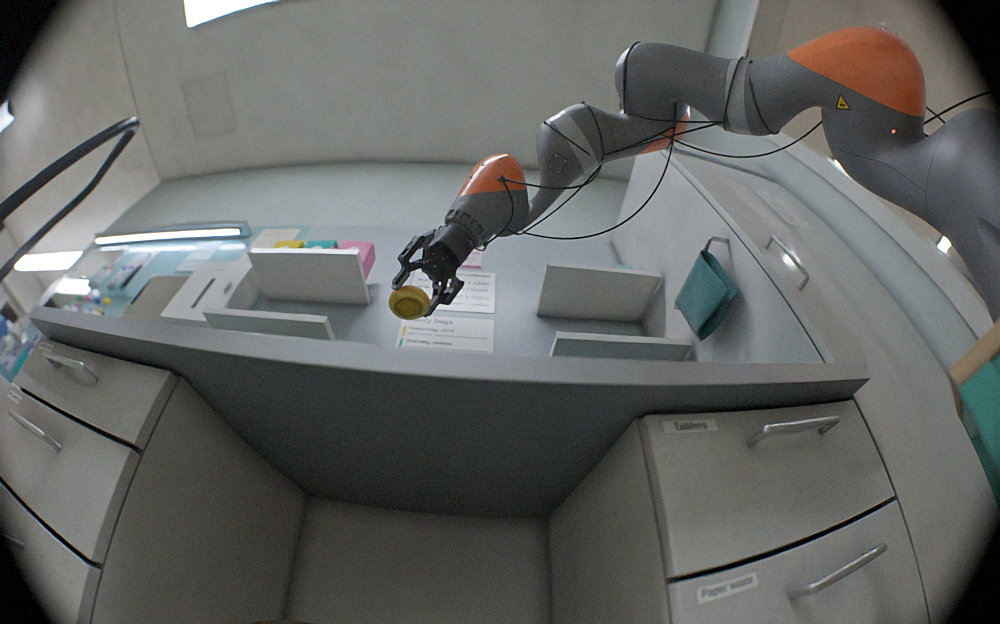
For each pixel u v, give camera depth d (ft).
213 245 4.343
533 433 1.224
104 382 0.889
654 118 1.862
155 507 0.813
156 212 5.160
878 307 1.780
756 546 0.760
